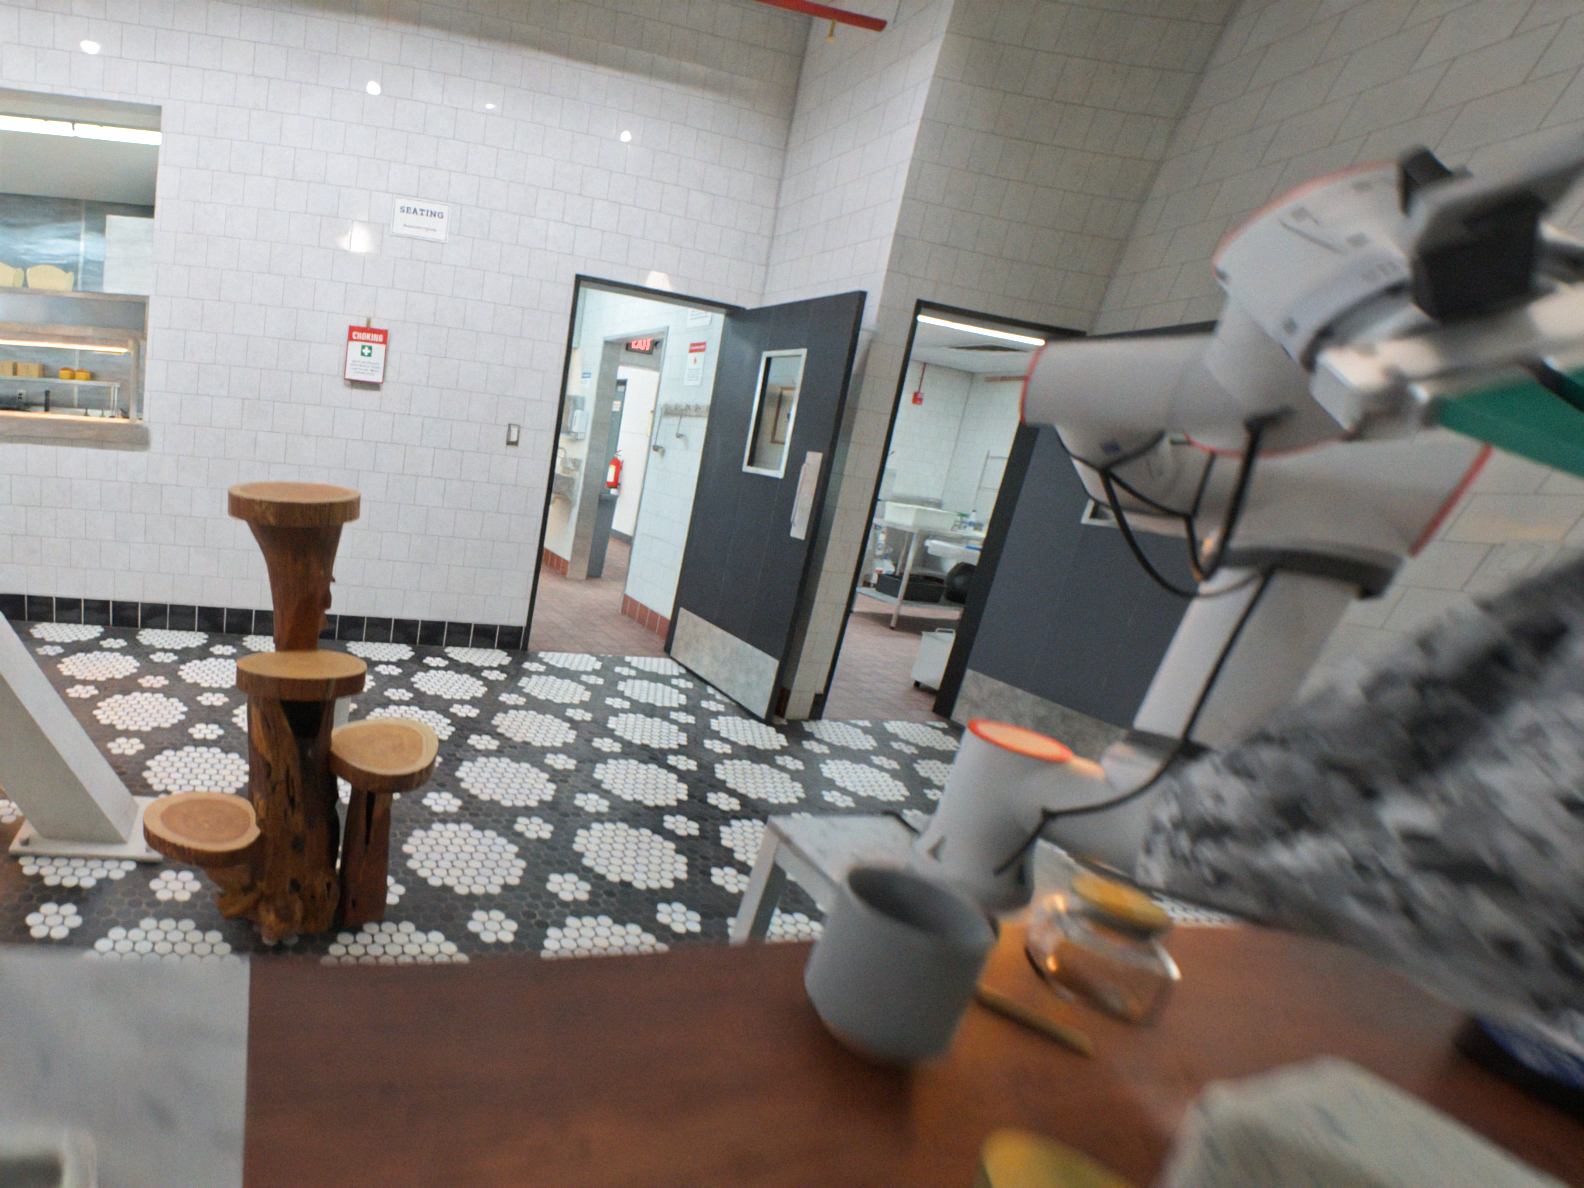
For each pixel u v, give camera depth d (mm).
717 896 2038
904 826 1054
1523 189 376
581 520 6263
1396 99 2464
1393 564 702
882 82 2992
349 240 3481
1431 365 404
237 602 3911
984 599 3568
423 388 3730
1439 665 369
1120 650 2893
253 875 1684
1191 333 2742
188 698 3064
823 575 3329
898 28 2925
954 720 3648
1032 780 832
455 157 3429
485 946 1768
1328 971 510
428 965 436
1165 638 2749
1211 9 2835
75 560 3735
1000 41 2751
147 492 3691
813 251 3411
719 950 467
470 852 2175
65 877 1841
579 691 3641
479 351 3713
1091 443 667
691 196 3618
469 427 3816
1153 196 2990
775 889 1050
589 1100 347
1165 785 747
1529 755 341
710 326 4333
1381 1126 307
